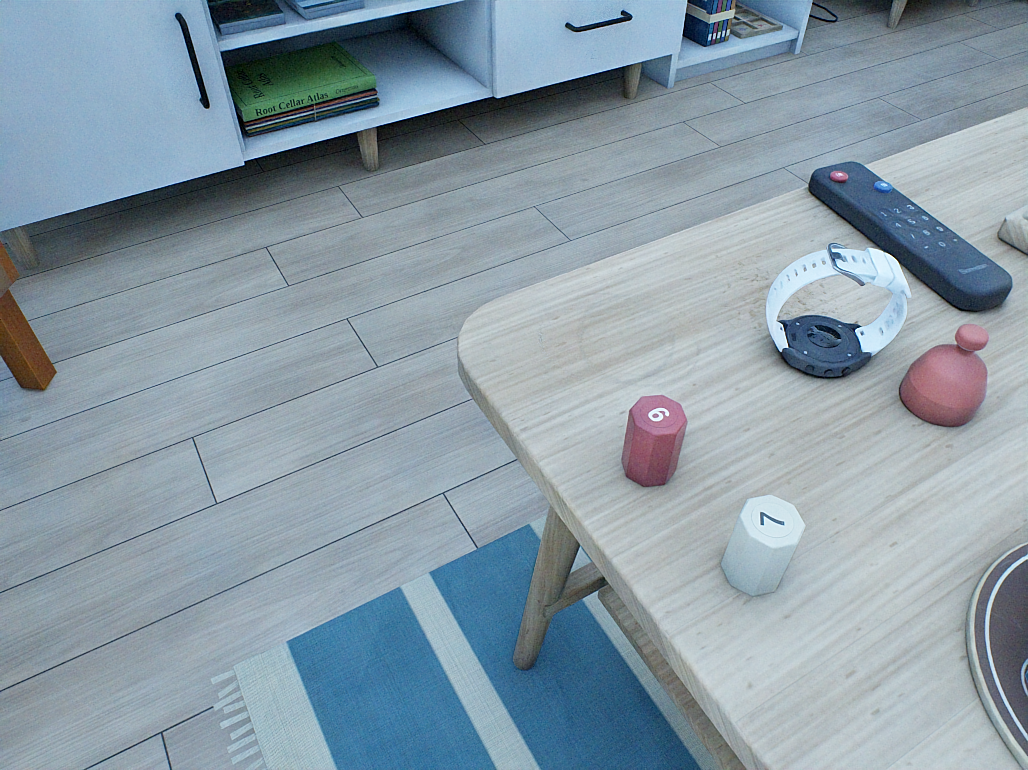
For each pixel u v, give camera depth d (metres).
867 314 0.496
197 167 1.275
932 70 1.851
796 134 1.619
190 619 0.847
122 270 1.293
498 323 0.491
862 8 2.139
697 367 0.462
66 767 0.736
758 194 1.454
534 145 1.585
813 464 0.410
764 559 0.334
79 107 1.128
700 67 1.808
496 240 1.349
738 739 0.317
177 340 1.169
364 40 1.654
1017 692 0.316
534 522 0.931
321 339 1.169
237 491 0.970
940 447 0.418
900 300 0.433
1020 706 0.312
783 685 0.326
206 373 1.119
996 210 0.583
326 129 1.371
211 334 1.178
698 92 1.758
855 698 0.322
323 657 0.811
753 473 0.406
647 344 0.477
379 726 0.761
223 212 1.415
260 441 1.028
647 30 1.564
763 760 0.306
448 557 0.903
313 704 0.776
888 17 2.093
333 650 0.817
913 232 0.530
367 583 0.879
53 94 1.099
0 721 0.766
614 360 0.467
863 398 0.444
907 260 0.524
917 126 1.648
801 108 1.704
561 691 0.786
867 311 0.499
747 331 0.485
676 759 0.738
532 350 0.473
